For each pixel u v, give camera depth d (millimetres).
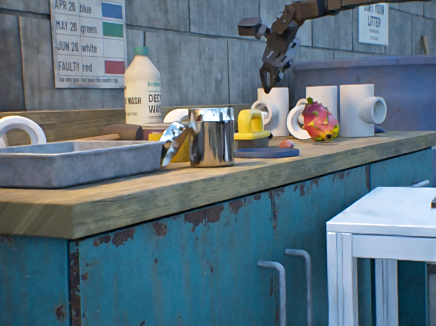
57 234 826
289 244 1324
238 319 1167
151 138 1322
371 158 1653
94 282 865
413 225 1156
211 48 2313
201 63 2264
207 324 1086
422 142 1997
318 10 1550
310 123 1758
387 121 2356
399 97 2347
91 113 1745
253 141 1531
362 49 3476
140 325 945
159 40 2072
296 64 2545
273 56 1684
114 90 1906
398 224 1167
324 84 2429
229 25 2406
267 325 1255
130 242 922
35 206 838
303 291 1380
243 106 2384
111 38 1885
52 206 826
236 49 2448
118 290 904
